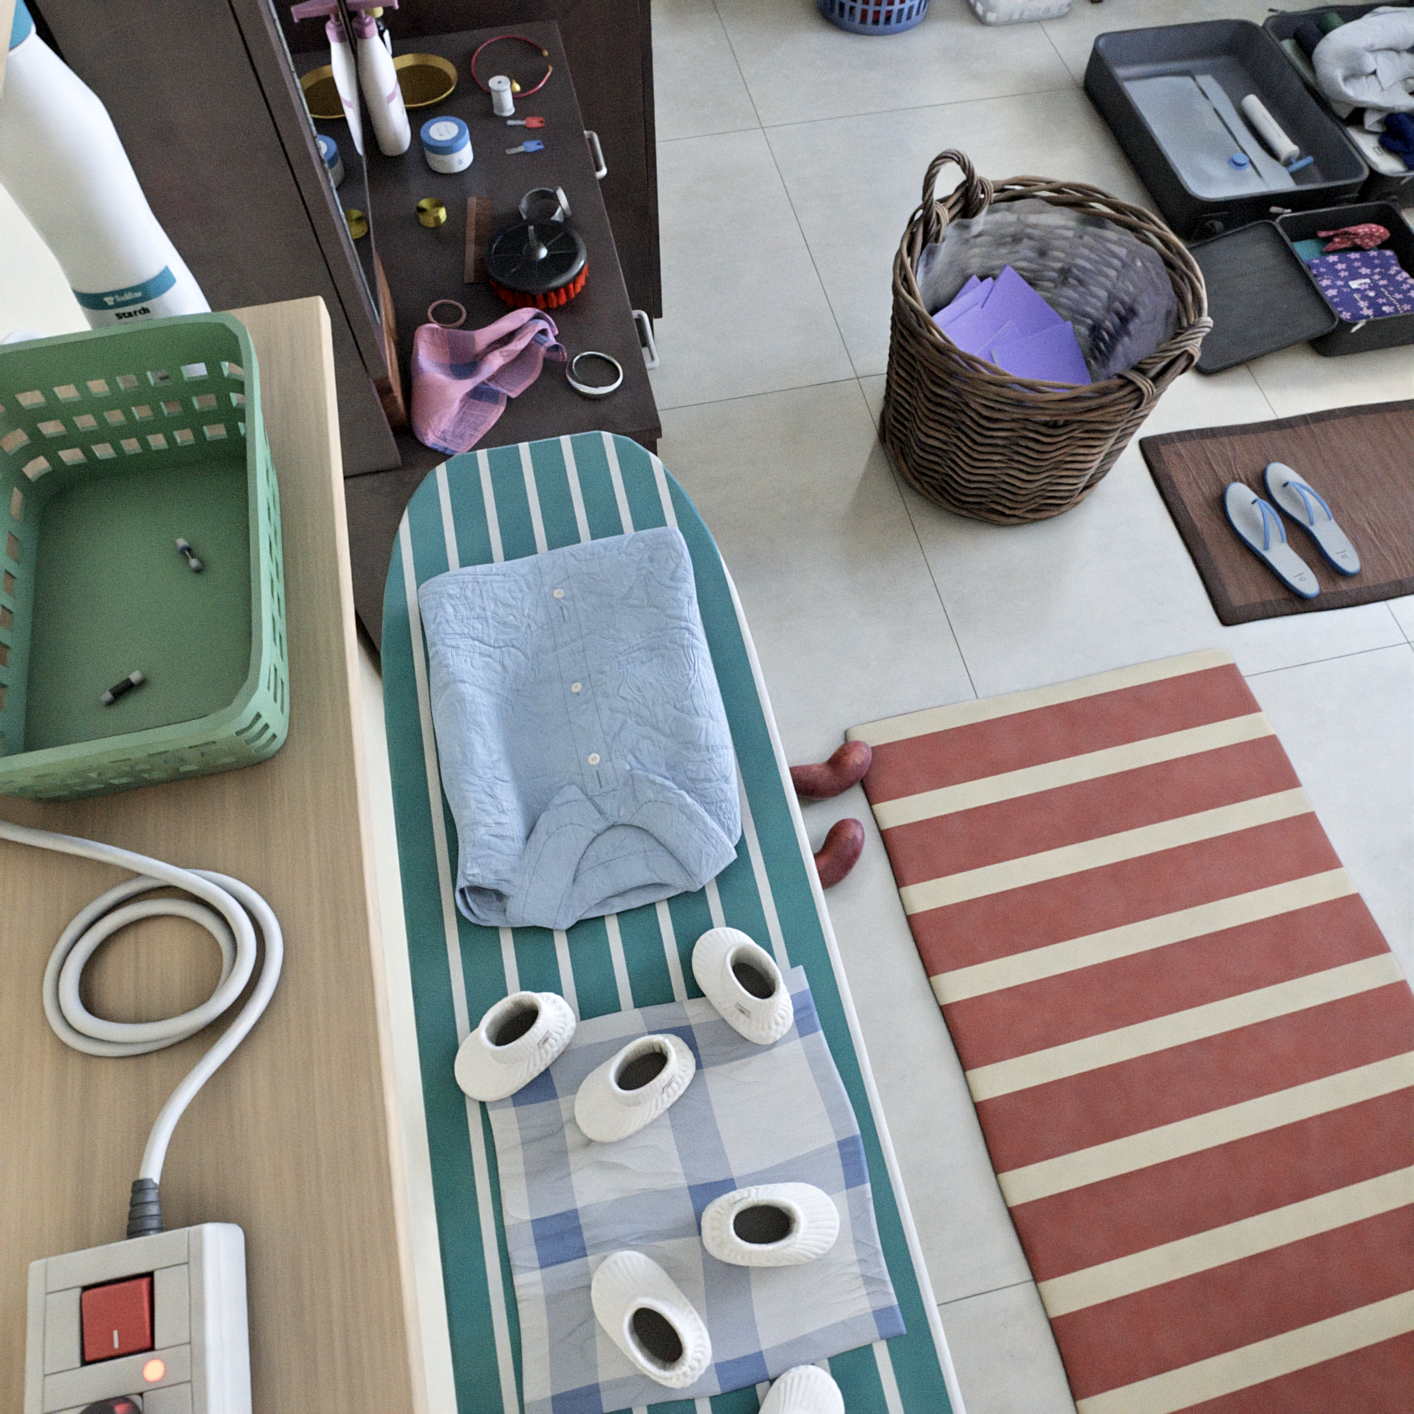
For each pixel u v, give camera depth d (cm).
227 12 76.2
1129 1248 154.1
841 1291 80.4
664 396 226.3
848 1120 85.9
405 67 154.0
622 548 103.9
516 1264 80.9
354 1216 39.3
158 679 48.8
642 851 92.5
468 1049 84.8
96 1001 42.6
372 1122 40.8
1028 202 198.2
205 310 54.7
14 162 43.7
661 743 95.6
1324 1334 149.2
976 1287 152.6
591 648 99.5
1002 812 184.2
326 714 48.5
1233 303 234.6
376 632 150.3
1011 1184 157.9
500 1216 82.5
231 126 83.6
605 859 92.9
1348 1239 154.7
